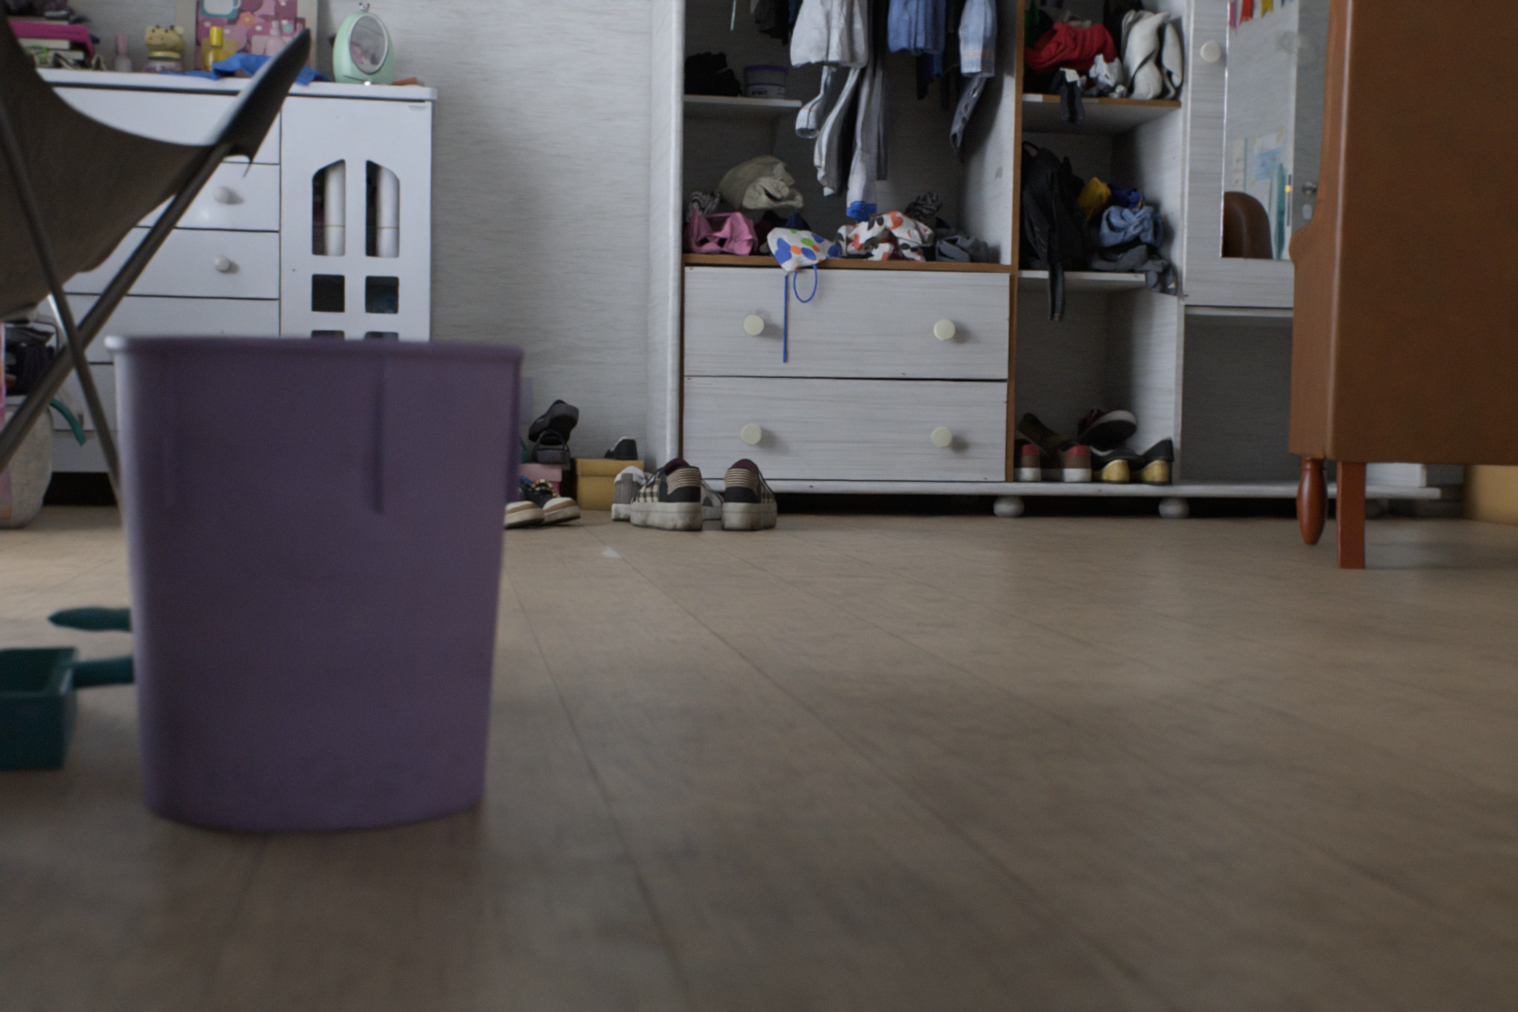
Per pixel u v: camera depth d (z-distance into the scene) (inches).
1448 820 43.92
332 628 40.13
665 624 81.15
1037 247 169.78
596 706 58.42
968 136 184.00
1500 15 113.05
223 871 37.11
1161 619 86.73
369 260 163.52
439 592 41.42
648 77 182.64
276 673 40.06
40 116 61.69
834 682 64.53
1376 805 45.47
